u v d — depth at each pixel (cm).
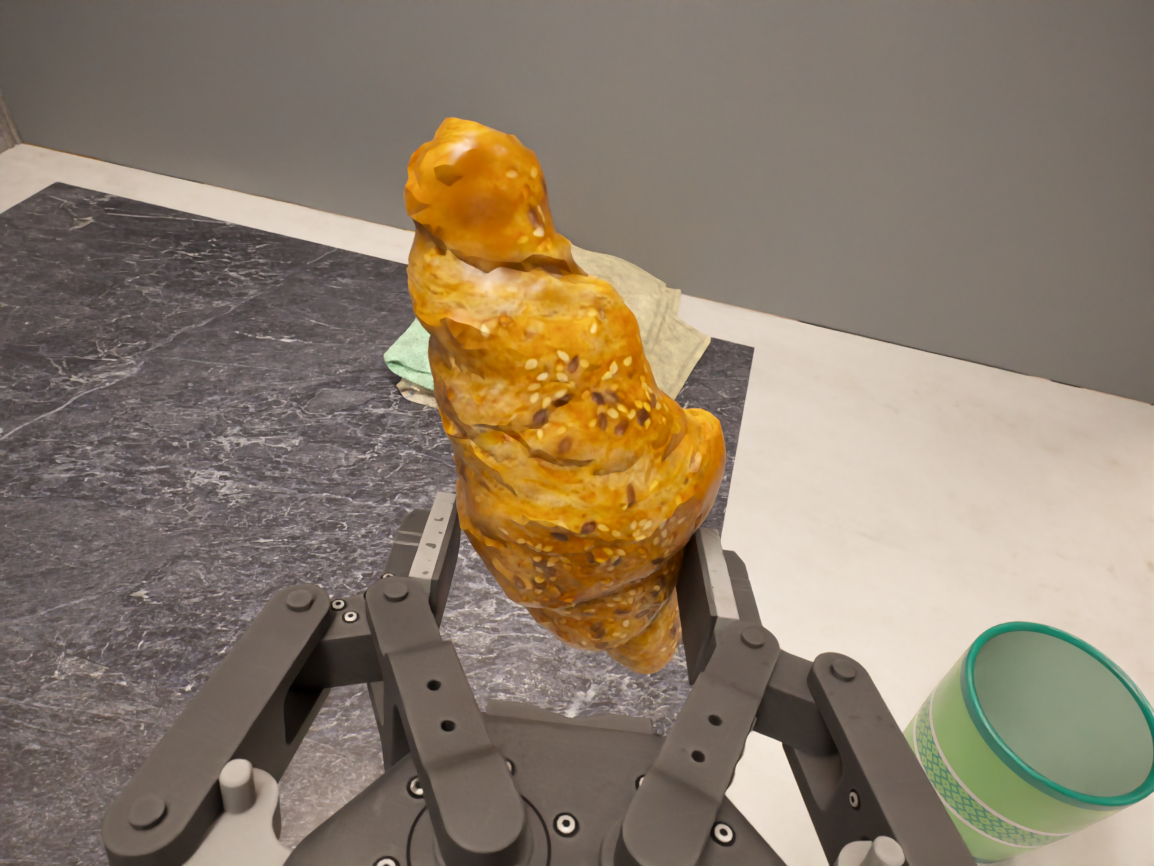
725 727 13.0
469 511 17.1
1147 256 60.3
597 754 12.9
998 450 62.5
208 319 66.1
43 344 62.1
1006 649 38.4
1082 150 56.5
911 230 64.4
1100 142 55.8
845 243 66.9
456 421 15.7
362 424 58.5
